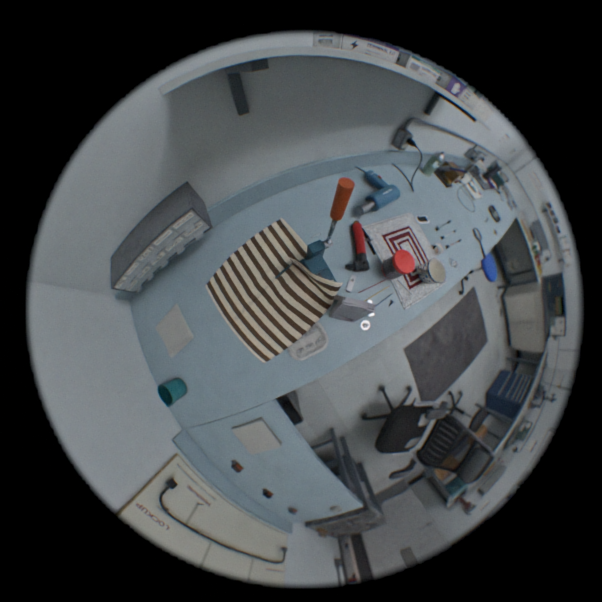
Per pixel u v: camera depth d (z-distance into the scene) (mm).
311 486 465
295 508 451
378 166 542
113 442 144
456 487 479
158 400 453
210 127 179
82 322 211
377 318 506
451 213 535
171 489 199
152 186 226
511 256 1171
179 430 459
